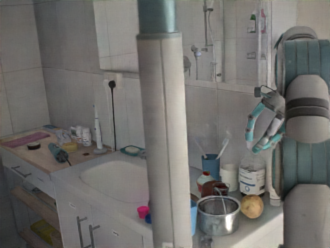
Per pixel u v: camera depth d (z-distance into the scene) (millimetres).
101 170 1794
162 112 450
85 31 2096
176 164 471
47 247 2421
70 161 2000
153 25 426
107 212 1408
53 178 1710
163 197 481
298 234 574
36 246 2439
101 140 2080
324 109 632
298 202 587
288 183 601
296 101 645
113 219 1416
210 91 1522
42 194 2434
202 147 1631
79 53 2197
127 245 1385
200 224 1196
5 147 2328
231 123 1481
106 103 2109
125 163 1809
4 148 2347
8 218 2632
